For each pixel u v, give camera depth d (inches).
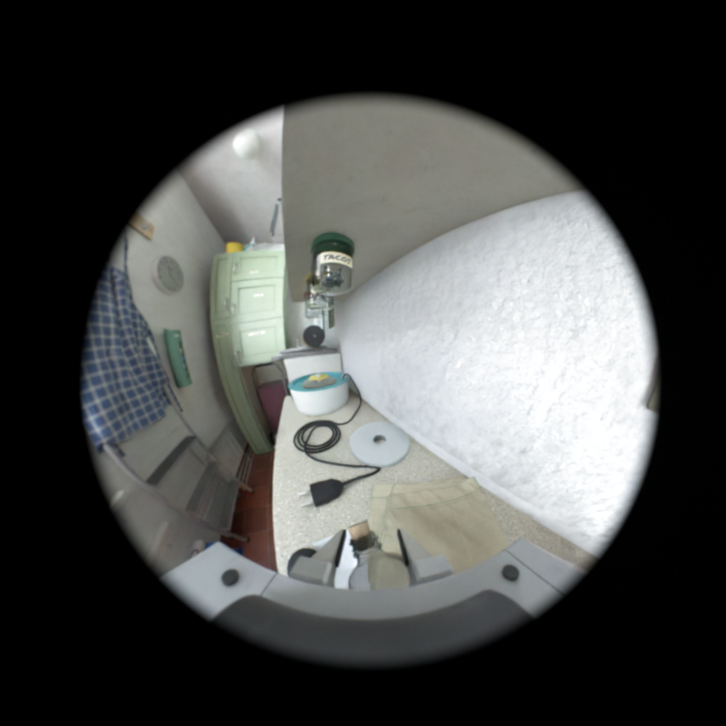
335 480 5.64
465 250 3.51
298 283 9.56
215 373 27.30
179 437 9.40
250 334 29.56
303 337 16.47
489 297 3.60
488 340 4.21
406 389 9.72
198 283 13.57
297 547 2.31
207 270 15.19
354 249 5.61
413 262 6.28
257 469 31.37
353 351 17.43
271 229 9.05
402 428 10.91
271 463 35.83
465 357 5.39
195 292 13.56
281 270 28.24
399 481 6.08
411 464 7.22
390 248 5.87
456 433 6.33
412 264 6.40
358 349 15.92
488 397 4.60
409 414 9.85
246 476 27.02
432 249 4.86
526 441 2.95
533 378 2.76
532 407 2.83
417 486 5.43
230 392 29.20
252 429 35.95
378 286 10.00
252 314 28.10
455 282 4.67
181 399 12.09
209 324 22.88
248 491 22.36
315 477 6.15
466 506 3.62
